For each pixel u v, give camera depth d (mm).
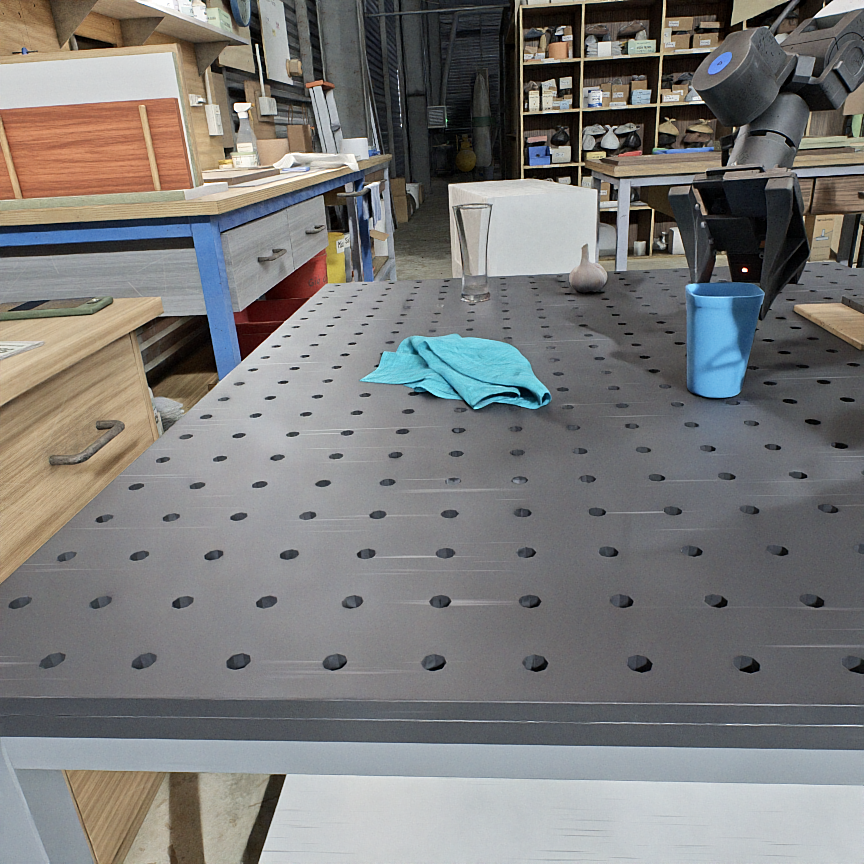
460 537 466
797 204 610
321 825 805
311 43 5505
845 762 343
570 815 799
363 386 762
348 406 708
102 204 1346
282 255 1761
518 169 5525
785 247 651
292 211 1867
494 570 428
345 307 1130
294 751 367
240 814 1087
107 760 379
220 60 3204
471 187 2604
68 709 352
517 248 2225
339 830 798
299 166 2409
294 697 339
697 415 634
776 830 768
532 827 787
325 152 5118
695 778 354
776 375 720
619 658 351
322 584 425
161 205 1287
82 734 359
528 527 472
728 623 371
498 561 437
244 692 345
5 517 753
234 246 1421
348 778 862
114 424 929
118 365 994
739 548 435
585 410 661
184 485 562
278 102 4620
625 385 718
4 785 393
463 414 669
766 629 365
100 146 1338
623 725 331
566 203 2193
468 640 370
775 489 501
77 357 825
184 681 354
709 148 3194
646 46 4872
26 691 354
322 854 772
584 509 490
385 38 9518
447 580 421
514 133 5933
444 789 840
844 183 2679
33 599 428
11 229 1350
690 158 2654
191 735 354
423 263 5713
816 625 366
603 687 334
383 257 4839
